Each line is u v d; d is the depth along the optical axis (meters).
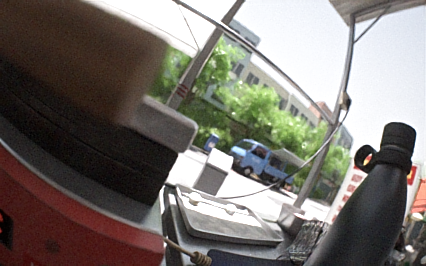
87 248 0.067
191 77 0.683
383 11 0.529
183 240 0.240
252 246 0.312
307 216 0.599
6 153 0.059
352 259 0.078
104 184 0.122
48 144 0.102
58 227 0.062
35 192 0.061
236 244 0.298
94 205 0.093
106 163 0.122
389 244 0.064
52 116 0.102
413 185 0.825
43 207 0.060
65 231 0.063
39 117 0.097
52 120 0.102
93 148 0.118
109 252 0.073
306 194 0.703
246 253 0.274
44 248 0.052
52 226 0.060
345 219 0.109
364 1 0.633
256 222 0.465
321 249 0.114
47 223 0.058
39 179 0.072
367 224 0.086
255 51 0.549
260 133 12.373
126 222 0.100
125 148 0.126
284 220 0.515
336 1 0.808
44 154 0.097
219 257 0.227
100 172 0.120
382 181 0.097
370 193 0.101
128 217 0.105
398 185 0.083
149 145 0.132
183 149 0.138
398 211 0.072
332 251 0.099
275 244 0.348
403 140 0.093
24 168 0.067
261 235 0.380
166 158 0.138
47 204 0.062
